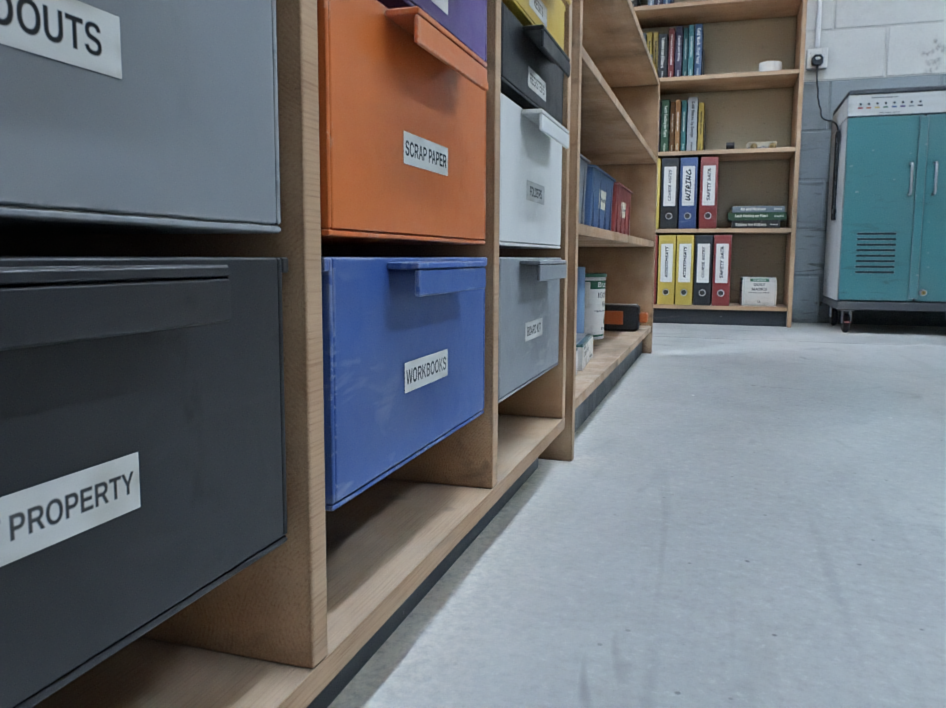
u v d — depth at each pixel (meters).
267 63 0.371
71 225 0.297
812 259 3.641
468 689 0.550
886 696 0.544
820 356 2.424
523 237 0.860
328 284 0.439
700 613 0.669
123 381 0.289
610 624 0.649
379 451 0.512
